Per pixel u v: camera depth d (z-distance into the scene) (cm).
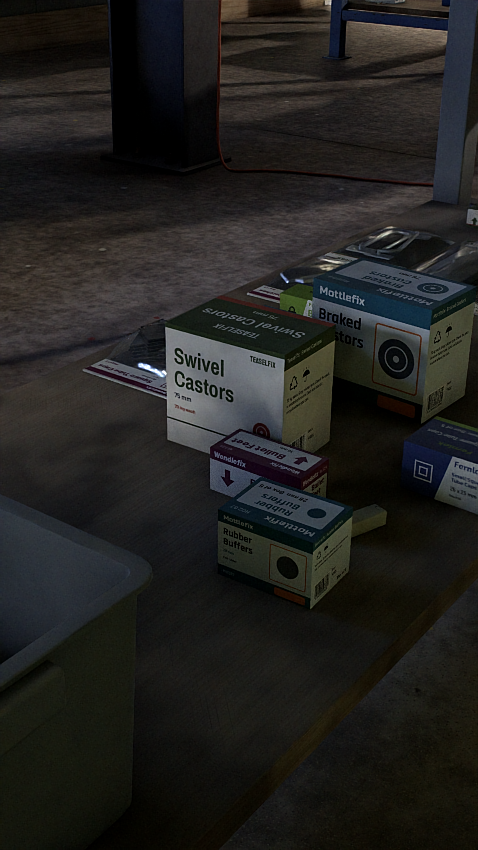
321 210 260.6
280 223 250.7
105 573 60.7
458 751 102.1
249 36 521.0
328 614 84.0
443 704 107.8
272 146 318.8
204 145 293.6
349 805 96.0
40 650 52.9
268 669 78.1
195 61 281.0
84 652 56.8
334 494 100.0
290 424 101.3
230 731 72.5
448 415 114.6
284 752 70.9
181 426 107.2
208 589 86.6
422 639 116.8
